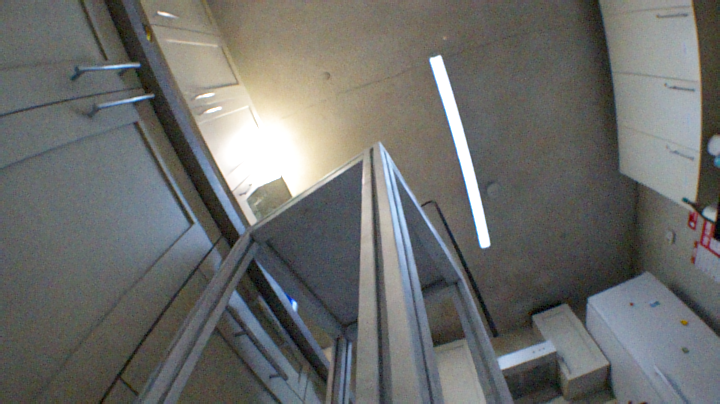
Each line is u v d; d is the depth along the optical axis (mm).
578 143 2047
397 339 183
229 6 1718
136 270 471
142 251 497
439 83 1872
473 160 2139
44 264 315
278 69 1902
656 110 1395
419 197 2270
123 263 449
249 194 1475
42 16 356
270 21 1767
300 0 1712
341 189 652
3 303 248
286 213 679
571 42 1744
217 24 1766
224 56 1644
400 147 2115
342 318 858
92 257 394
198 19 1435
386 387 166
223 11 1730
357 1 1714
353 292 817
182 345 405
